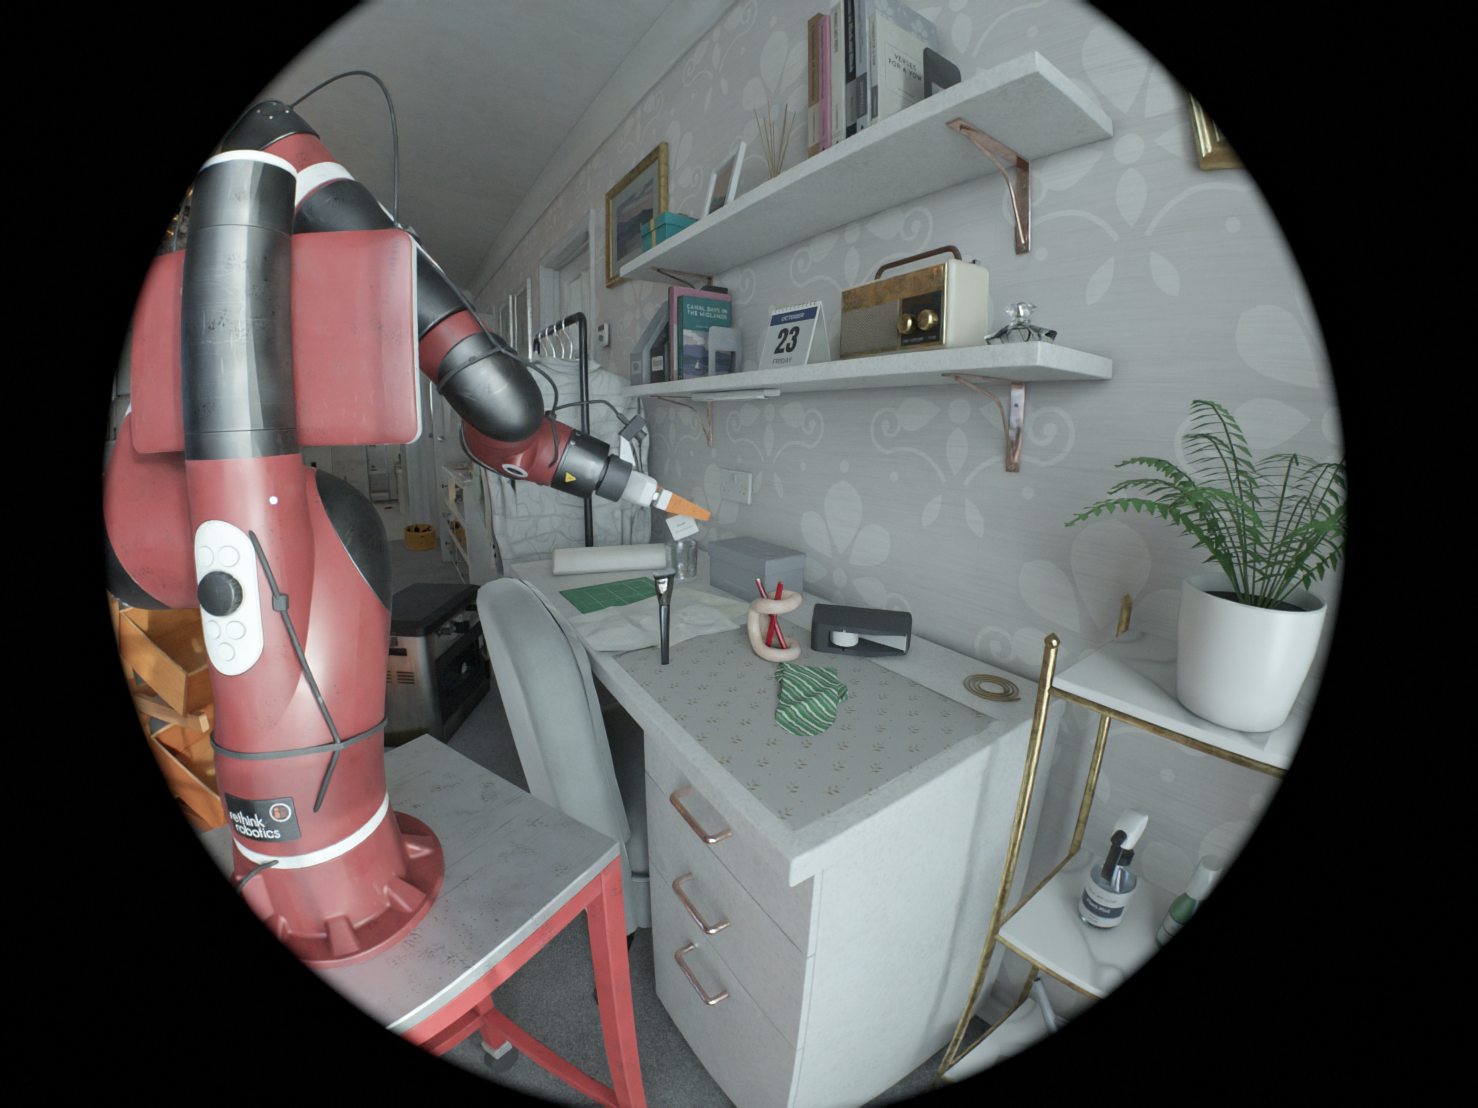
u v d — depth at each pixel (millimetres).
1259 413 550
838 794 561
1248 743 392
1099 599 734
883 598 1083
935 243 911
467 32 1476
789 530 1316
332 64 1494
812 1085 584
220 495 324
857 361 804
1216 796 596
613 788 887
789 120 1186
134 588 371
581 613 1096
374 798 407
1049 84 548
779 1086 583
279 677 348
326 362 372
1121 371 685
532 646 815
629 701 774
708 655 905
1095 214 685
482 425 530
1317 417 490
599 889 493
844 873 522
